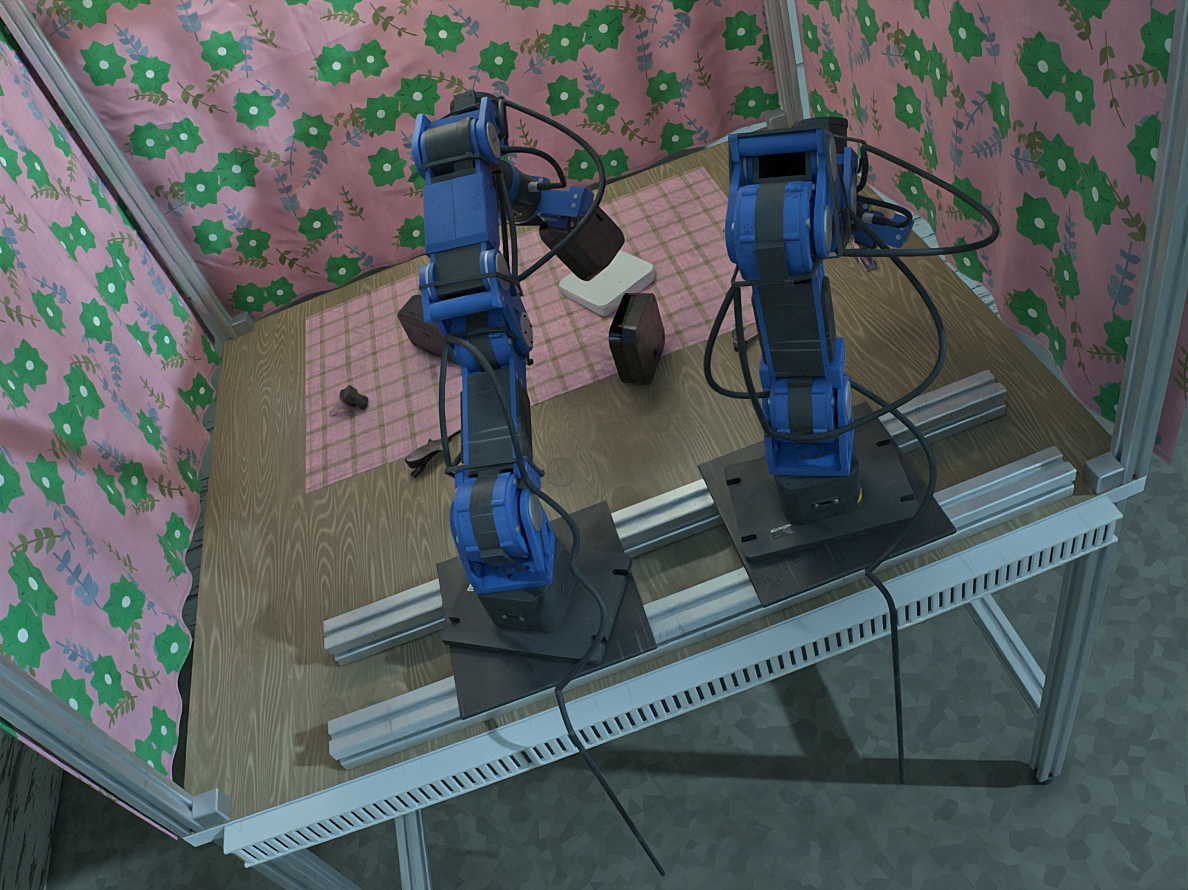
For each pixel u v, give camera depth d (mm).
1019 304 1084
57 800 1983
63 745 798
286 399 1424
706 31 1485
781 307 791
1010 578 934
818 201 719
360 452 1287
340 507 1222
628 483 1116
